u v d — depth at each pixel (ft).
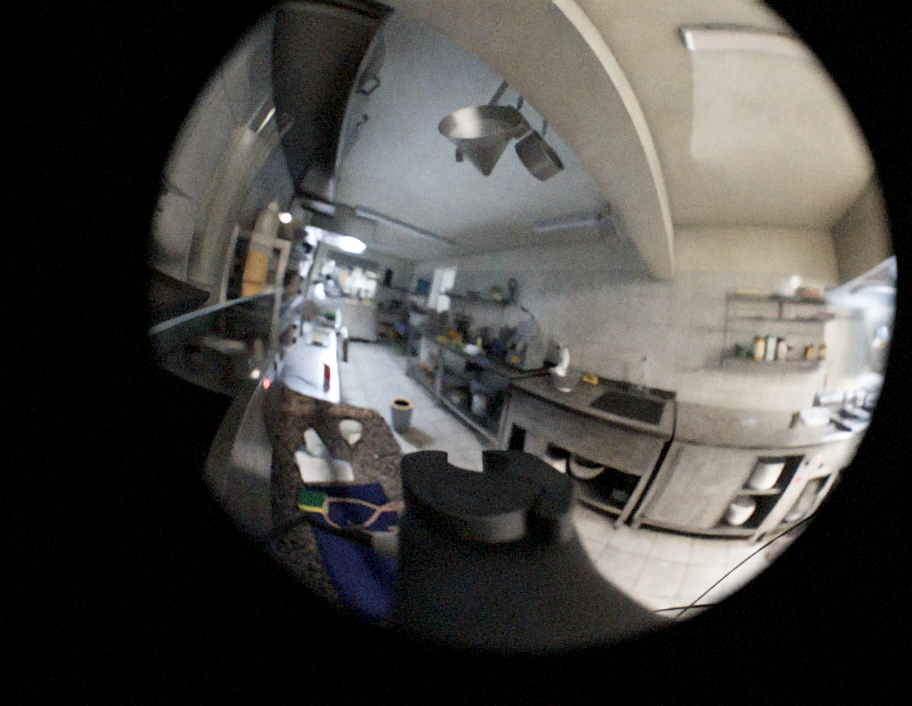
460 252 12.341
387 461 1.529
